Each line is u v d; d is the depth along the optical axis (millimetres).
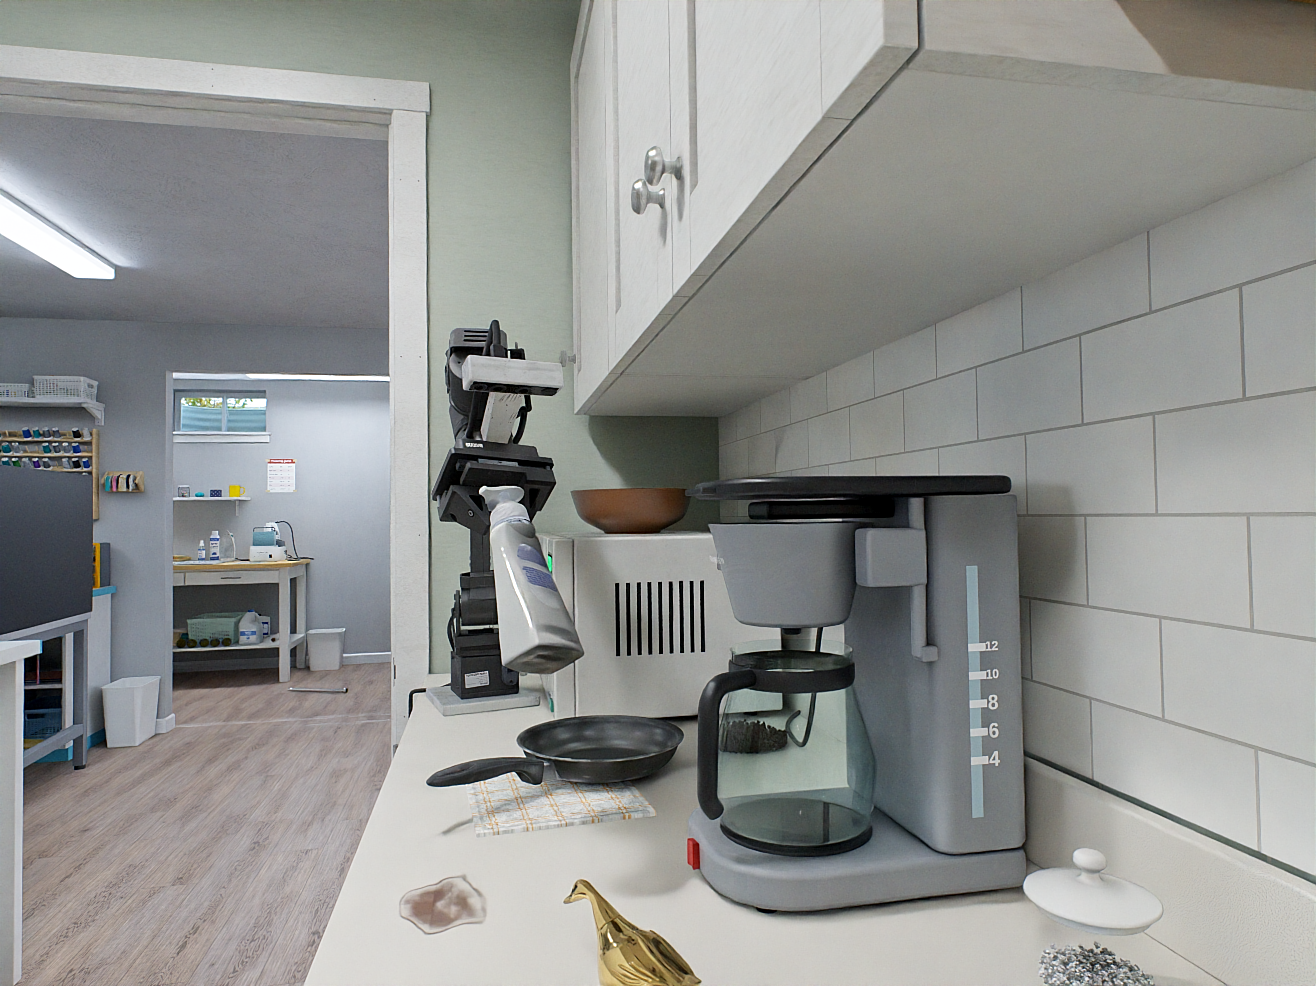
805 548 668
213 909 2612
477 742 1149
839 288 773
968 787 660
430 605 1680
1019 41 384
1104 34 394
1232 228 555
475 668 1358
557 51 1768
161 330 4875
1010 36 384
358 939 614
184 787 3818
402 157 1681
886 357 1037
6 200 2948
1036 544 756
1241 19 410
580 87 1619
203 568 6172
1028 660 768
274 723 5000
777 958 580
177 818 3420
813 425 1271
